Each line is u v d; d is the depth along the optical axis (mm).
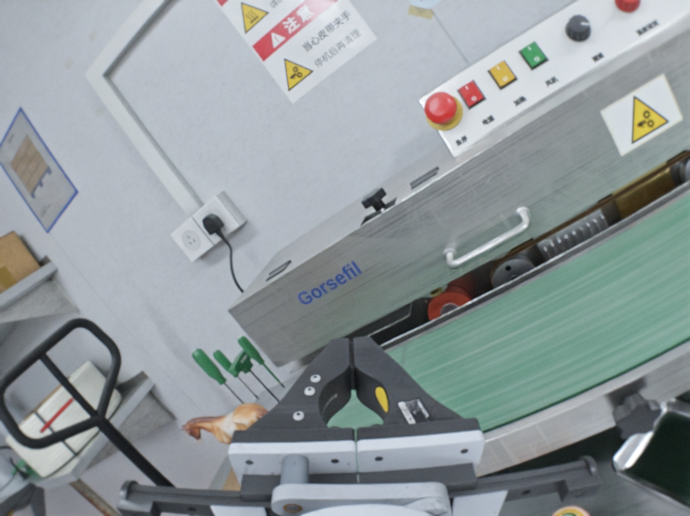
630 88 369
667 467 305
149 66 837
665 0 373
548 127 408
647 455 330
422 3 688
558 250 490
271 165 883
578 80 431
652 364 265
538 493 134
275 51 778
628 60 366
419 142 801
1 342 1398
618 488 327
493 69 464
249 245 978
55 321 1273
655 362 264
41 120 951
